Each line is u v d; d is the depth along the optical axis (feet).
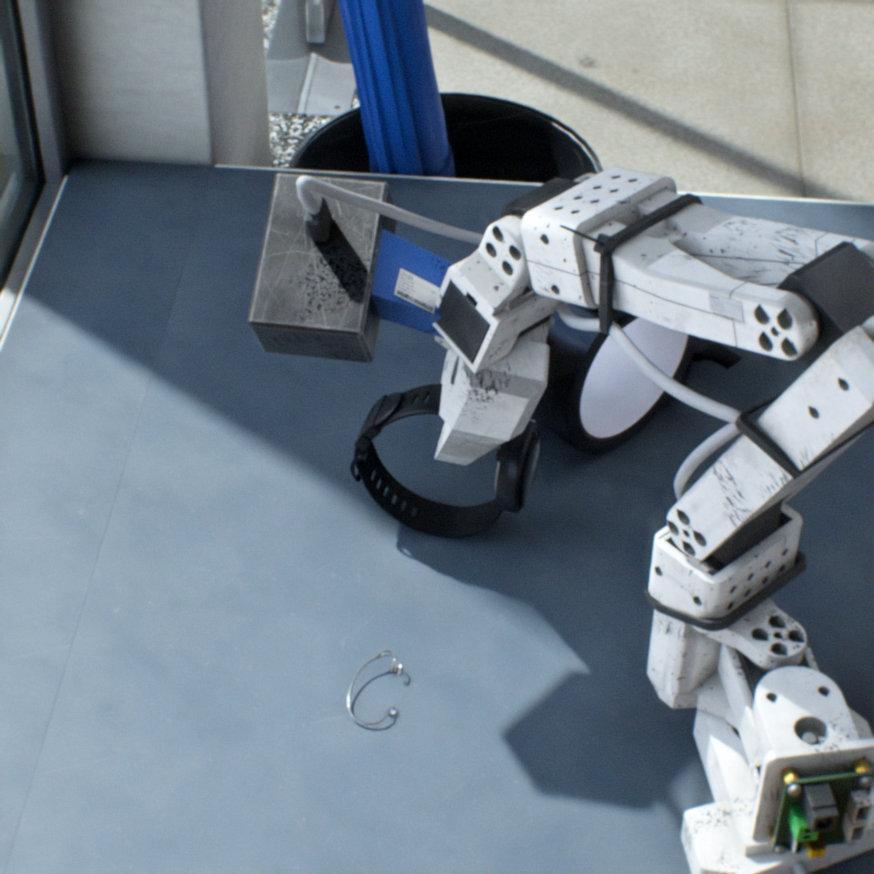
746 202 3.619
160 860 2.547
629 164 6.886
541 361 2.610
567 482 3.071
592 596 2.894
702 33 7.530
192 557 2.945
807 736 2.416
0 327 3.363
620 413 3.145
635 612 2.872
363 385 3.235
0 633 2.830
